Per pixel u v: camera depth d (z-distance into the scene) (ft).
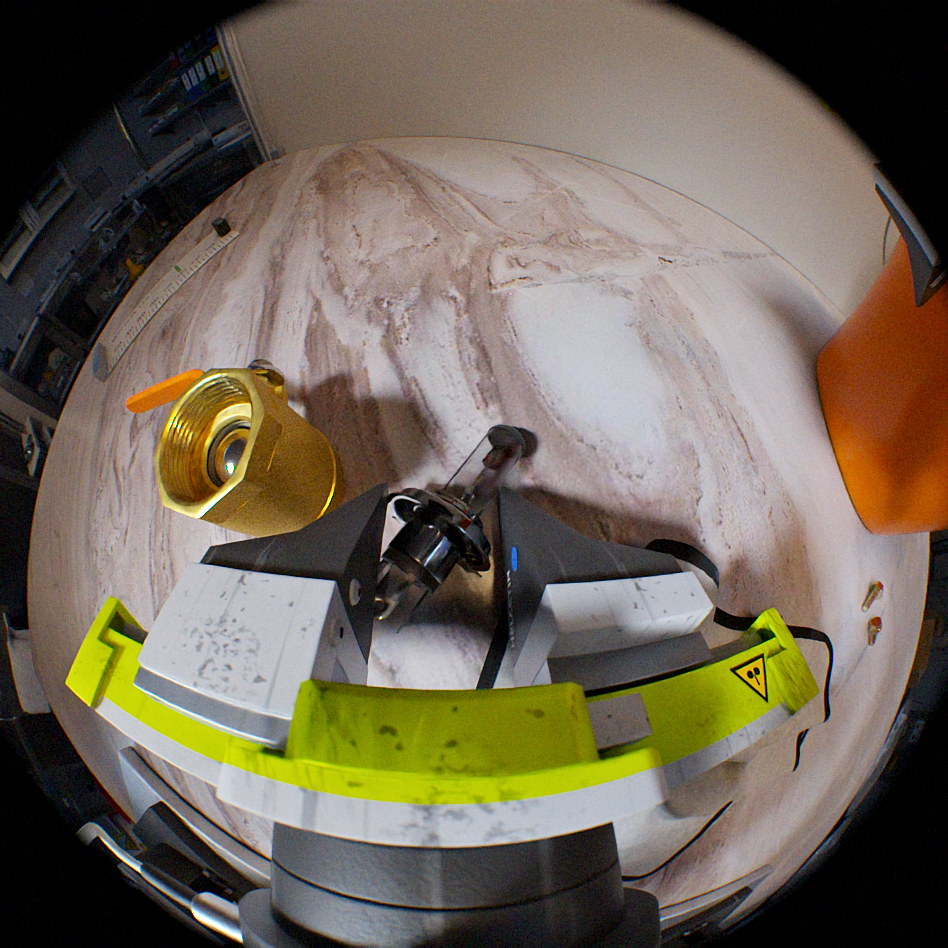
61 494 0.474
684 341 0.520
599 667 0.179
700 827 0.264
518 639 0.257
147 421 0.508
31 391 1.071
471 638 0.406
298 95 0.543
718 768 0.275
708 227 0.660
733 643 0.197
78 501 0.466
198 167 2.215
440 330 0.524
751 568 0.411
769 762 0.273
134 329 0.592
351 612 0.220
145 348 0.572
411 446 0.472
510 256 0.574
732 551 0.420
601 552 0.241
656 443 0.467
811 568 0.399
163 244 4.254
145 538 0.442
